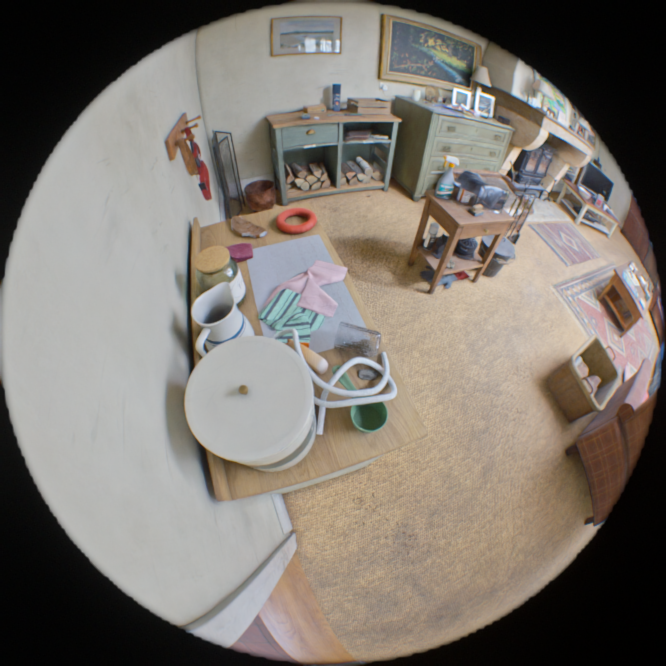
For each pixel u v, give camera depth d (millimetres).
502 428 1312
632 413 691
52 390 155
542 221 2596
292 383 394
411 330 1661
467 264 1729
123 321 335
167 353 481
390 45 1517
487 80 1691
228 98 1682
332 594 871
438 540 1010
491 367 1523
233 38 1149
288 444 347
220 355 416
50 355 163
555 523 946
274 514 917
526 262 2103
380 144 2333
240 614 256
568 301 1863
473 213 1340
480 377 1487
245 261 828
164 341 481
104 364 263
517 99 1594
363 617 788
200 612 187
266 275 793
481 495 1119
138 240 432
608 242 2698
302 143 1940
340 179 2396
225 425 355
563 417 1318
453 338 1634
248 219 958
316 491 1158
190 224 919
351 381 618
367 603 838
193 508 358
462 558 940
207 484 458
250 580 387
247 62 1438
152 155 531
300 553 989
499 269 1868
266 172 2441
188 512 336
